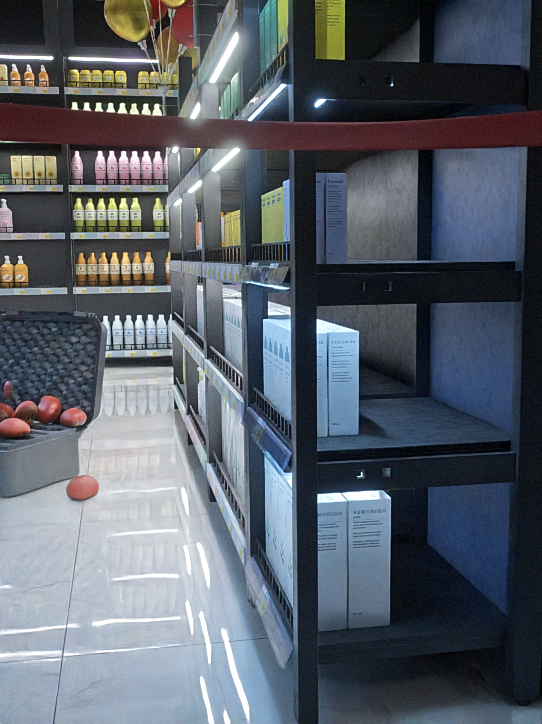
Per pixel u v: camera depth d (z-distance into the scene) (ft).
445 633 4.426
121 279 18.251
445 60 5.250
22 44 17.138
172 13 12.165
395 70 3.919
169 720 4.346
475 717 4.341
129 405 13.624
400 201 6.245
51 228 18.854
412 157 5.963
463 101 3.995
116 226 17.896
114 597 5.929
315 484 4.061
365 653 4.355
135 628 5.429
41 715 4.408
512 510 4.337
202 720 4.343
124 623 5.505
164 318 19.554
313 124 2.958
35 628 5.446
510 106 4.417
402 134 2.980
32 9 16.917
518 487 4.268
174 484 8.858
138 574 6.354
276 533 5.190
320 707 4.454
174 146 2.786
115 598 5.911
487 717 4.340
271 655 5.041
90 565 6.551
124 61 18.686
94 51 17.427
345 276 3.999
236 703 4.504
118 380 16.415
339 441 4.375
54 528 7.459
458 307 5.183
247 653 5.070
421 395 5.718
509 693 4.445
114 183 17.778
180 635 5.321
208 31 7.642
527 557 4.326
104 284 18.110
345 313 7.865
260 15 5.120
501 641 4.488
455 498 5.334
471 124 3.035
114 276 18.125
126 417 12.604
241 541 5.928
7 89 17.122
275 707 4.460
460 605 4.775
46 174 17.637
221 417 8.112
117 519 7.695
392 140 2.954
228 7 5.606
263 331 5.399
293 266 3.939
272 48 4.780
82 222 17.894
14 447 8.382
